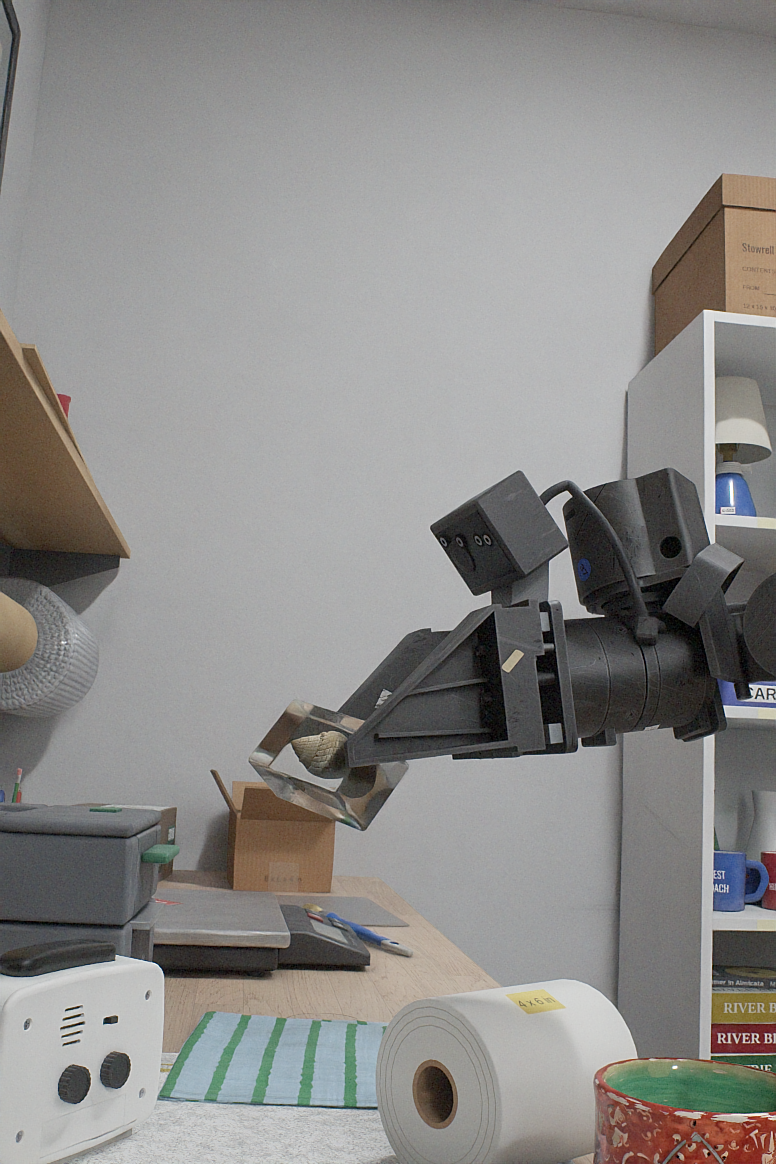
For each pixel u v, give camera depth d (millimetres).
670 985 1898
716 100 2486
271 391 2259
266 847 1824
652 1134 411
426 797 2179
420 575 2242
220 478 2220
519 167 2400
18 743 2098
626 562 583
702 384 1935
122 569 2170
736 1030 1853
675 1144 405
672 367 2085
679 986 1859
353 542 2234
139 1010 606
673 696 580
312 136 2351
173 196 2293
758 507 2330
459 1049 547
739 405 2075
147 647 2154
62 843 809
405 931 1451
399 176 2362
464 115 2402
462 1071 543
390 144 2370
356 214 2337
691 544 588
